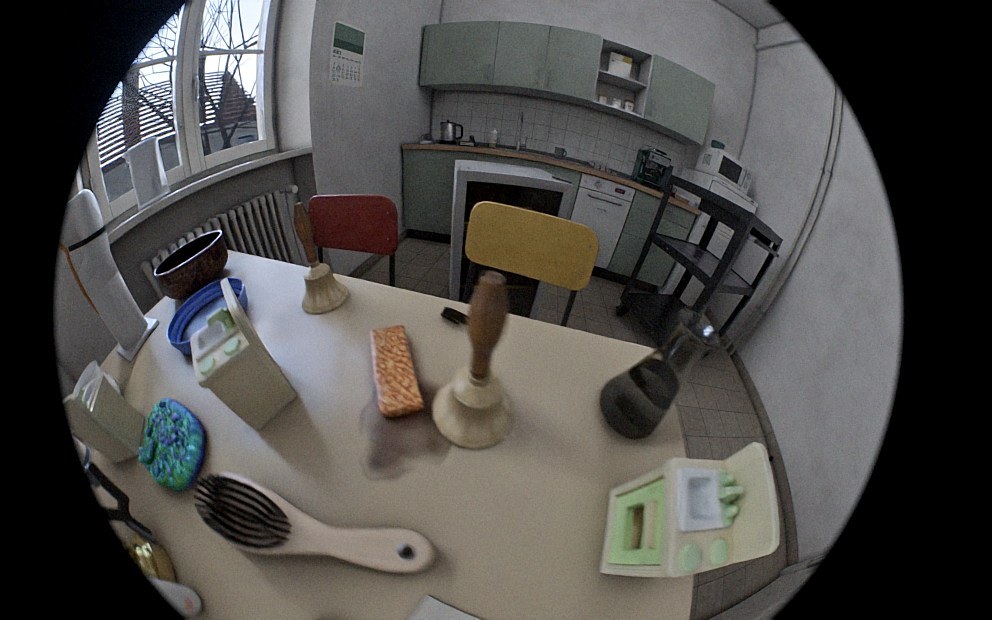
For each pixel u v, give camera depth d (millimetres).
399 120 1513
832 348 393
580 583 107
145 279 355
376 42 865
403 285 1666
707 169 1243
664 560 65
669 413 238
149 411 115
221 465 128
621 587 96
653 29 813
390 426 212
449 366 278
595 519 152
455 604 96
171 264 279
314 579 87
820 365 471
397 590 99
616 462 195
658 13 662
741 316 1329
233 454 143
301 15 391
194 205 516
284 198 1024
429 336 311
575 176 1543
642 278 1868
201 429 137
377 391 227
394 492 165
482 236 681
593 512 158
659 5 589
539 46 1114
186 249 318
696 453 810
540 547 136
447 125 1682
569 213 1733
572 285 660
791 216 739
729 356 1370
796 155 525
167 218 402
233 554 69
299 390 222
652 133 1492
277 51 518
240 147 672
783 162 687
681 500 88
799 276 716
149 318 214
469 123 1906
